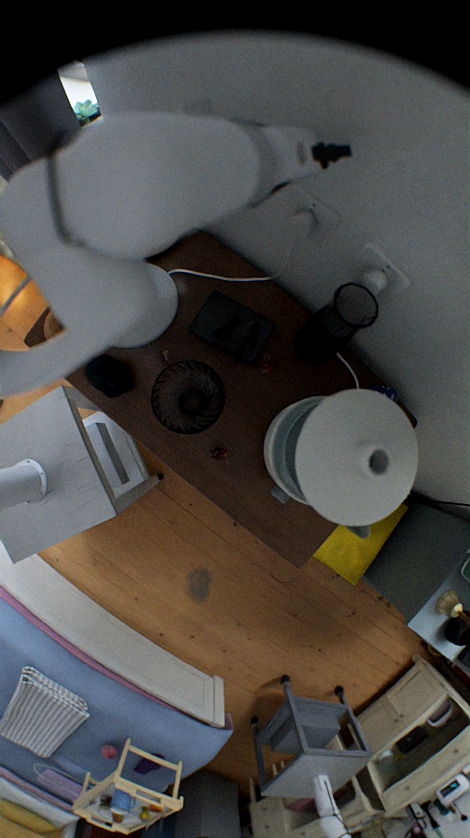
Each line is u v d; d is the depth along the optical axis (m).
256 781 1.850
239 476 0.583
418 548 0.934
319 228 0.336
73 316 0.160
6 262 1.128
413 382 0.531
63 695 0.909
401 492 0.357
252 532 0.603
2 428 0.688
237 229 0.466
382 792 1.103
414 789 0.976
